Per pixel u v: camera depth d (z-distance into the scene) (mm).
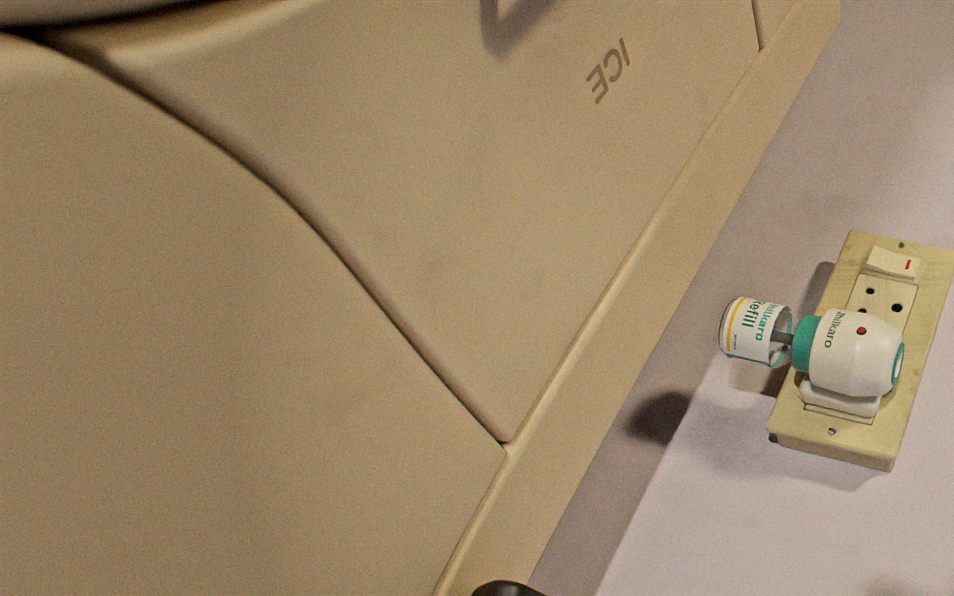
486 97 226
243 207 159
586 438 334
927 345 492
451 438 246
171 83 149
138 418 154
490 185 239
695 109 365
